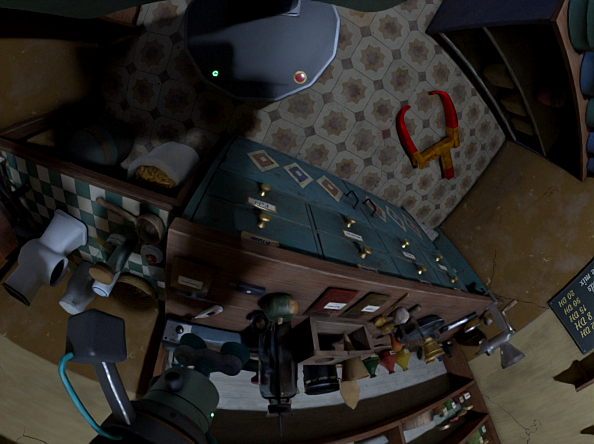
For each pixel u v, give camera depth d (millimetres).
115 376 65
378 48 750
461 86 833
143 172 733
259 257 342
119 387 64
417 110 944
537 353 523
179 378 104
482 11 357
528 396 448
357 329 564
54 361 330
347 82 862
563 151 593
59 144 612
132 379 445
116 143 768
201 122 936
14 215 321
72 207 395
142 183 741
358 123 995
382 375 828
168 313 460
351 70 825
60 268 359
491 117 933
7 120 298
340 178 1094
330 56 596
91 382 363
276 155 909
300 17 506
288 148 1065
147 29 605
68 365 352
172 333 432
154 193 437
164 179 768
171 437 62
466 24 437
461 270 1189
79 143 596
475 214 1212
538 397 397
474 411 660
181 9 581
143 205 419
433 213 1425
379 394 733
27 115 376
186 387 106
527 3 192
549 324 526
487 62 638
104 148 686
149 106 842
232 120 948
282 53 585
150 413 72
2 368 195
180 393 99
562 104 380
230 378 598
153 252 451
